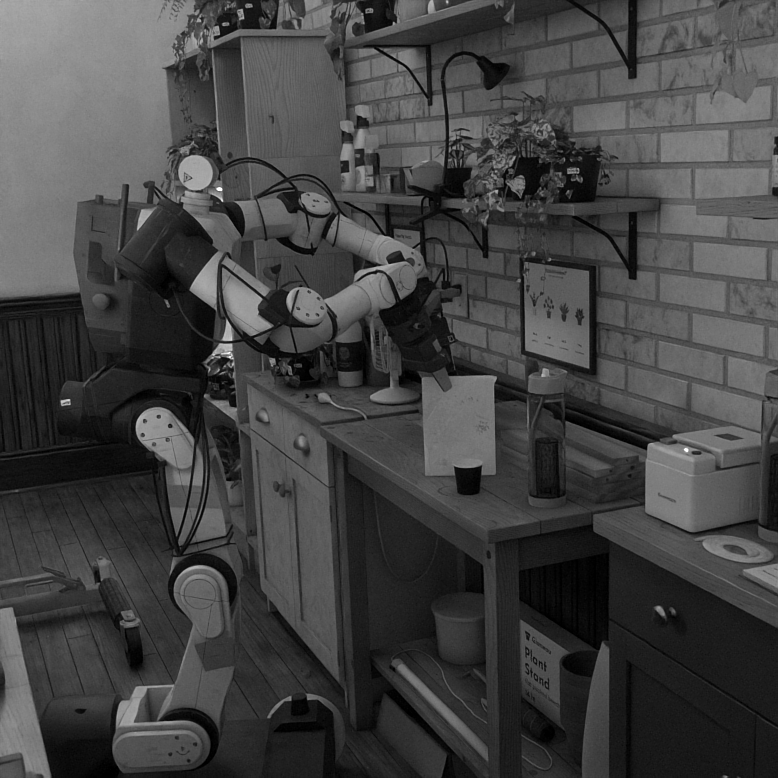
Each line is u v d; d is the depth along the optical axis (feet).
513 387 9.151
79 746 7.751
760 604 4.785
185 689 7.770
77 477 17.565
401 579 9.952
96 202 6.976
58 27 16.348
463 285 9.979
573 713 7.579
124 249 6.460
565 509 6.890
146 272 6.411
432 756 8.821
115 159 16.994
